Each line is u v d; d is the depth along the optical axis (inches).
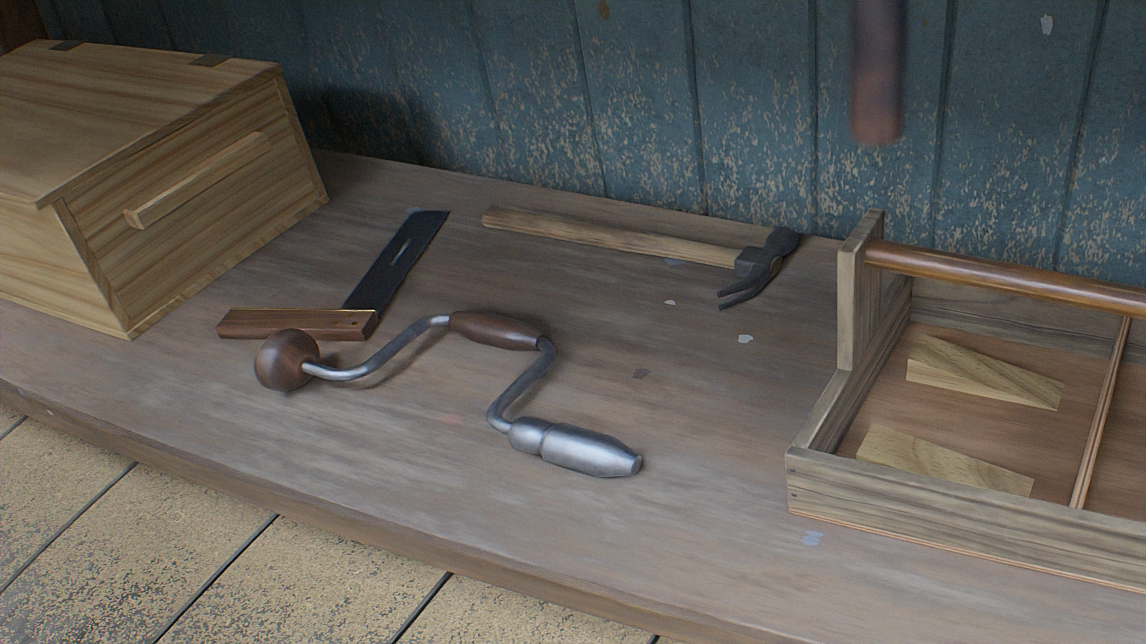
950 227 44.52
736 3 39.40
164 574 34.83
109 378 32.14
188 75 36.36
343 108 49.54
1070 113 38.95
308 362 31.47
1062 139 39.87
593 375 33.93
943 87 39.79
